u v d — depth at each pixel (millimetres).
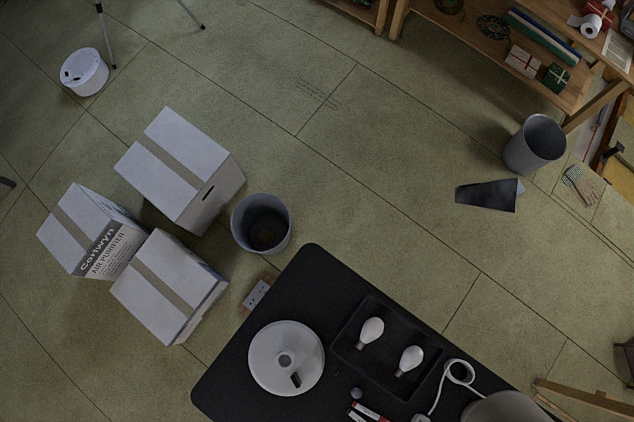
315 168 1944
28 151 1999
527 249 1833
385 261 1830
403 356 991
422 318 1763
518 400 780
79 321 1762
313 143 1977
